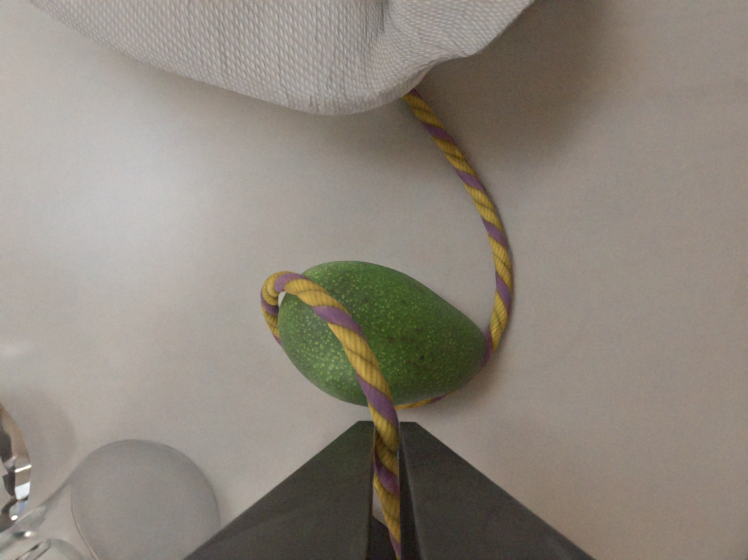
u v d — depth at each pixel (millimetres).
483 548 68
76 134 236
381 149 231
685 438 220
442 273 227
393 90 173
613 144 228
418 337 173
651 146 228
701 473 219
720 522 218
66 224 234
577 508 220
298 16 178
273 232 231
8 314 232
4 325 232
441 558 65
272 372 227
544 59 232
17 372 230
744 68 229
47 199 235
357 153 232
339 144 232
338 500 85
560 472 221
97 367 229
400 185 230
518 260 227
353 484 93
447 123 231
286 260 230
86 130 236
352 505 82
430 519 77
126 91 237
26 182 235
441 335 181
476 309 226
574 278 225
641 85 230
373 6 184
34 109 237
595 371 223
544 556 66
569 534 219
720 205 225
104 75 237
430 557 65
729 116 228
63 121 237
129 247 232
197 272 231
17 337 231
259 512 79
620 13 232
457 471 102
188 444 226
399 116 232
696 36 230
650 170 227
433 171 230
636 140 228
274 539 69
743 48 229
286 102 184
